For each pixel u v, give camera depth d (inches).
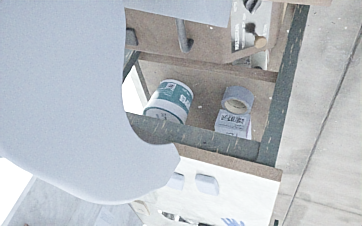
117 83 3.45
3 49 2.37
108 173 3.82
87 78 3.09
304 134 82.47
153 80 49.95
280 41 52.34
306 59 62.57
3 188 50.82
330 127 76.60
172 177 37.69
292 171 100.20
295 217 129.75
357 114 69.87
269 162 32.85
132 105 86.86
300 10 44.90
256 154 33.99
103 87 3.30
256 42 33.37
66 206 41.30
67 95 2.97
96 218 49.42
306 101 72.22
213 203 42.41
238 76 42.39
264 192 33.79
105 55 3.18
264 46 36.47
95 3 2.89
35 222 36.28
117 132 3.70
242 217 42.87
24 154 2.79
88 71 3.08
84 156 3.39
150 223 66.70
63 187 3.34
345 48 57.46
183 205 47.95
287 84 38.05
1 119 2.52
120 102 3.58
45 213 37.61
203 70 43.88
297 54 40.45
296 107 75.07
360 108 68.10
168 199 48.16
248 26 33.36
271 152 33.44
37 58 2.61
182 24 31.13
